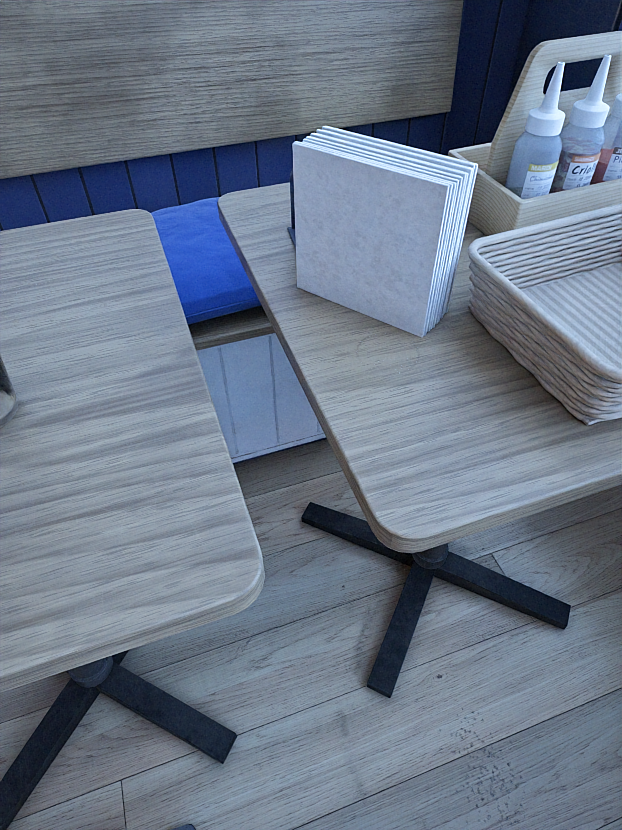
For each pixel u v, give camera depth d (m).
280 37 1.128
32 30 0.996
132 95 1.107
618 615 1.134
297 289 0.640
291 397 1.234
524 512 0.450
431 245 0.505
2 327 0.599
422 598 1.120
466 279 0.649
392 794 0.932
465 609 1.146
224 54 1.115
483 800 0.925
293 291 0.637
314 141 0.531
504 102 1.425
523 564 1.213
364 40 1.182
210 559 0.409
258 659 1.084
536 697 1.031
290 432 1.316
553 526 1.276
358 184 0.511
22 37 0.997
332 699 1.033
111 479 0.460
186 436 0.491
